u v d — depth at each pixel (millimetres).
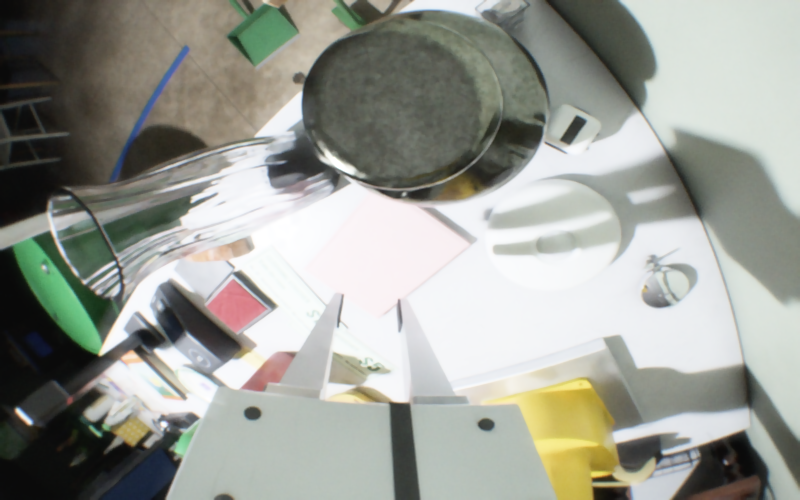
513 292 296
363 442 93
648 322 273
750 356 236
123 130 1465
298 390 127
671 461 561
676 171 214
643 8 102
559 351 314
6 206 2410
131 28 1154
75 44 1271
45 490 2370
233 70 1164
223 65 1162
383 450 91
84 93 1423
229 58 1141
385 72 100
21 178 2126
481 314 316
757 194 120
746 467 398
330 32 1015
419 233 282
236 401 100
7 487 1421
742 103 91
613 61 178
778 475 200
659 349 283
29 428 1634
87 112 1483
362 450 90
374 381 409
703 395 296
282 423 95
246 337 438
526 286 270
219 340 425
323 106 111
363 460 86
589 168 229
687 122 148
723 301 241
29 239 677
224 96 1231
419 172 114
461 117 102
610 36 152
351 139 115
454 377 368
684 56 106
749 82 79
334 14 885
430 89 100
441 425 104
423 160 112
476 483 81
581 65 195
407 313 211
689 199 215
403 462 87
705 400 299
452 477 83
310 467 81
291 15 1006
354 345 381
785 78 60
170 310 408
